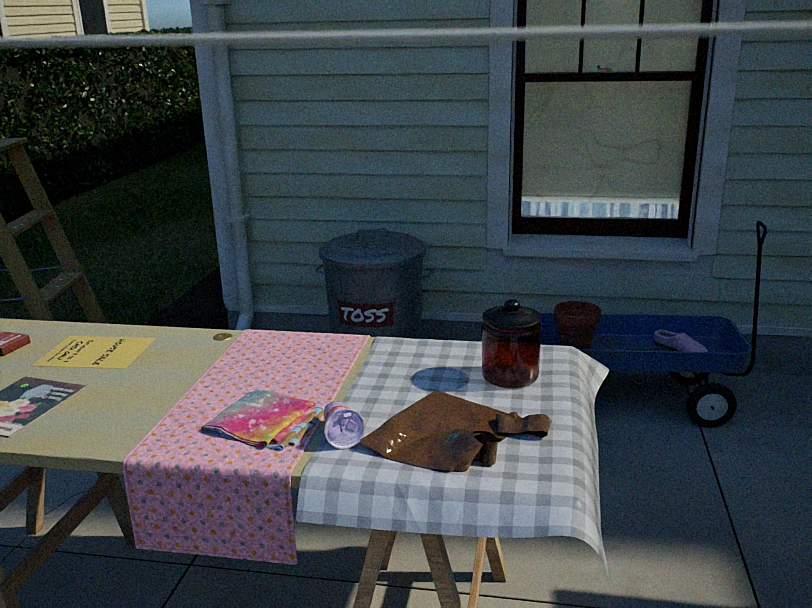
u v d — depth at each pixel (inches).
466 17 136.60
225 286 163.06
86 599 96.67
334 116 146.96
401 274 135.92
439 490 64.71
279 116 148.82
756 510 110.04
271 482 67.39
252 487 67.90
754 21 129.27
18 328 99.61
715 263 144.15
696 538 104.69
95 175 319.42
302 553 103.68
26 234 251.53
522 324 78.41
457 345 90.83
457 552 103.12
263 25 143.64
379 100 144.72
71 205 286.30
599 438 128.83
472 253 151.74
